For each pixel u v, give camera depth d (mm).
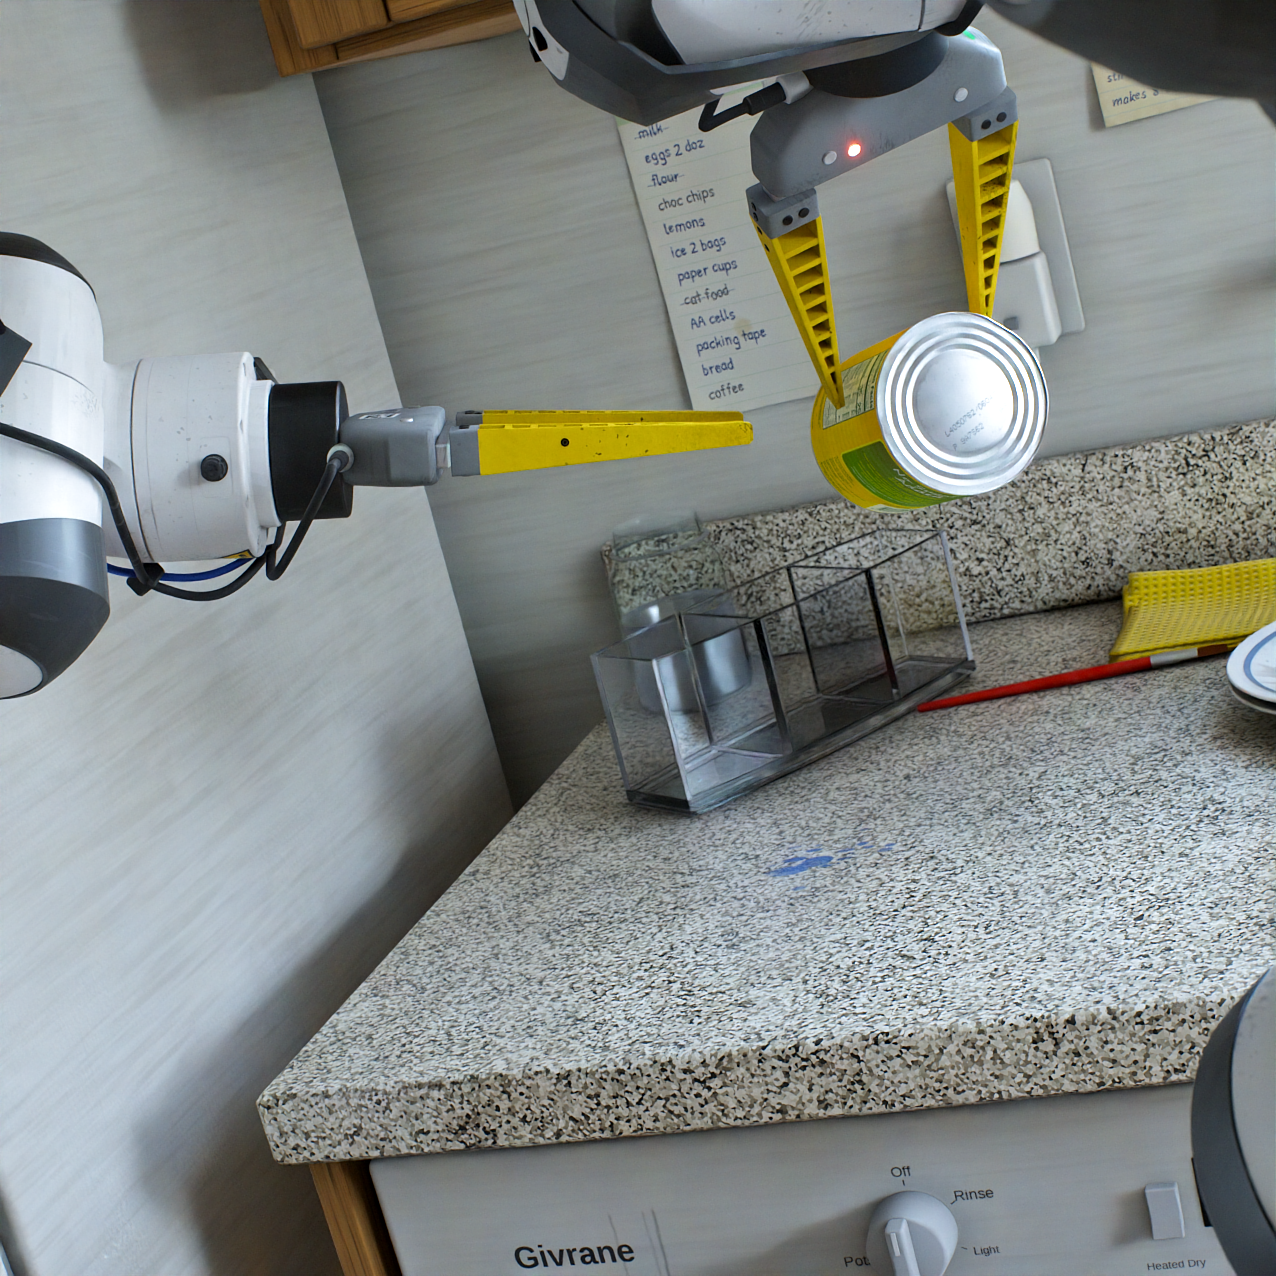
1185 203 1442
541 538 1641
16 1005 1074
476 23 1243
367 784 1445
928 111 863
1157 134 1435
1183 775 1166
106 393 946
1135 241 1458
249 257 1410
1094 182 1455
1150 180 1445
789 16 655
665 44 647
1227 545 1478
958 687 1416
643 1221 1066
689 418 1014
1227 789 1131
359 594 1477
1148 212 1451
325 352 1487
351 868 1407
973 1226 1015
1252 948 948
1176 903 1014
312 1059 1098
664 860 1247
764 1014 1015
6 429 838
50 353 869
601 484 1615
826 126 845
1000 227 937
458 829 1558
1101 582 1510
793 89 836
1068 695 1344
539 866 1291
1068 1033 936
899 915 1086
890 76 820
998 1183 1005
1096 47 297
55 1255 1068
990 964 1004
